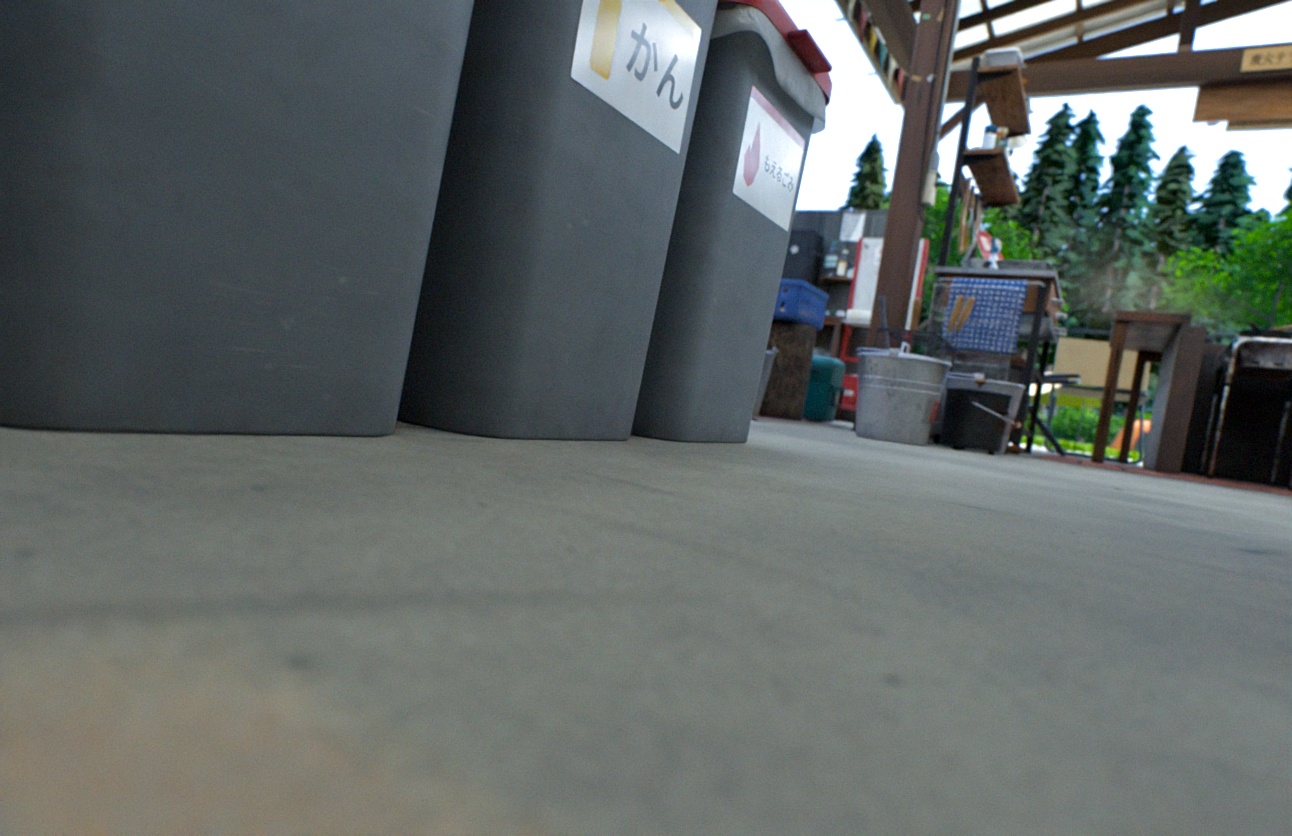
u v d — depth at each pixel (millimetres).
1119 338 3571
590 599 223
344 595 196
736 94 914
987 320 2995
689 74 808
